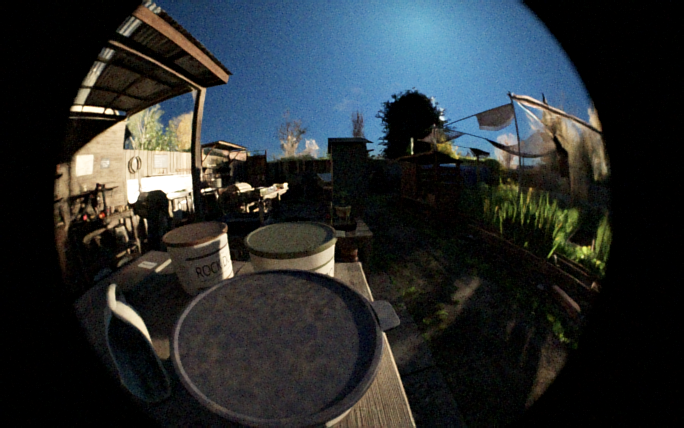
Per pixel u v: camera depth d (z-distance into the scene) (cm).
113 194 120.5
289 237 26.9
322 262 24.2
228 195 289.2
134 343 6.8
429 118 1628.1
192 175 141.6
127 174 157.1
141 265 26.9
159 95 119.2
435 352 66.9
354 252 128.9
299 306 11.7
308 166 1003.0
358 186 180.1
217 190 437.0
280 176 1007.6
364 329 9.3
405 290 137.1
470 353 56.6
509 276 112.2
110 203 113.4
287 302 12.1
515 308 70.8
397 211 449.6
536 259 101.2
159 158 245.0
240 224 114.7
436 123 1563.0
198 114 130.4
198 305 9.9
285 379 5.6
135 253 157.7
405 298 126.0
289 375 5.9
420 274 158.8
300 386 5.3
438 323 90.7
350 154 173.7
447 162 295.6
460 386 37.4
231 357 6.3
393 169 1020.4
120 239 115.9
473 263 157.0
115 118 88.3
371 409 8.7
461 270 150.5
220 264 28.5
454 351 63.5
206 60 91.4
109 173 105.9
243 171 714.0
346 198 182.1
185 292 24.9
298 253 21.2
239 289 13.1
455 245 208.1
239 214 142.7
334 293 13.4
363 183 179.7
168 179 283.7
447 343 71.7
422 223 329.6
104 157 87.0
